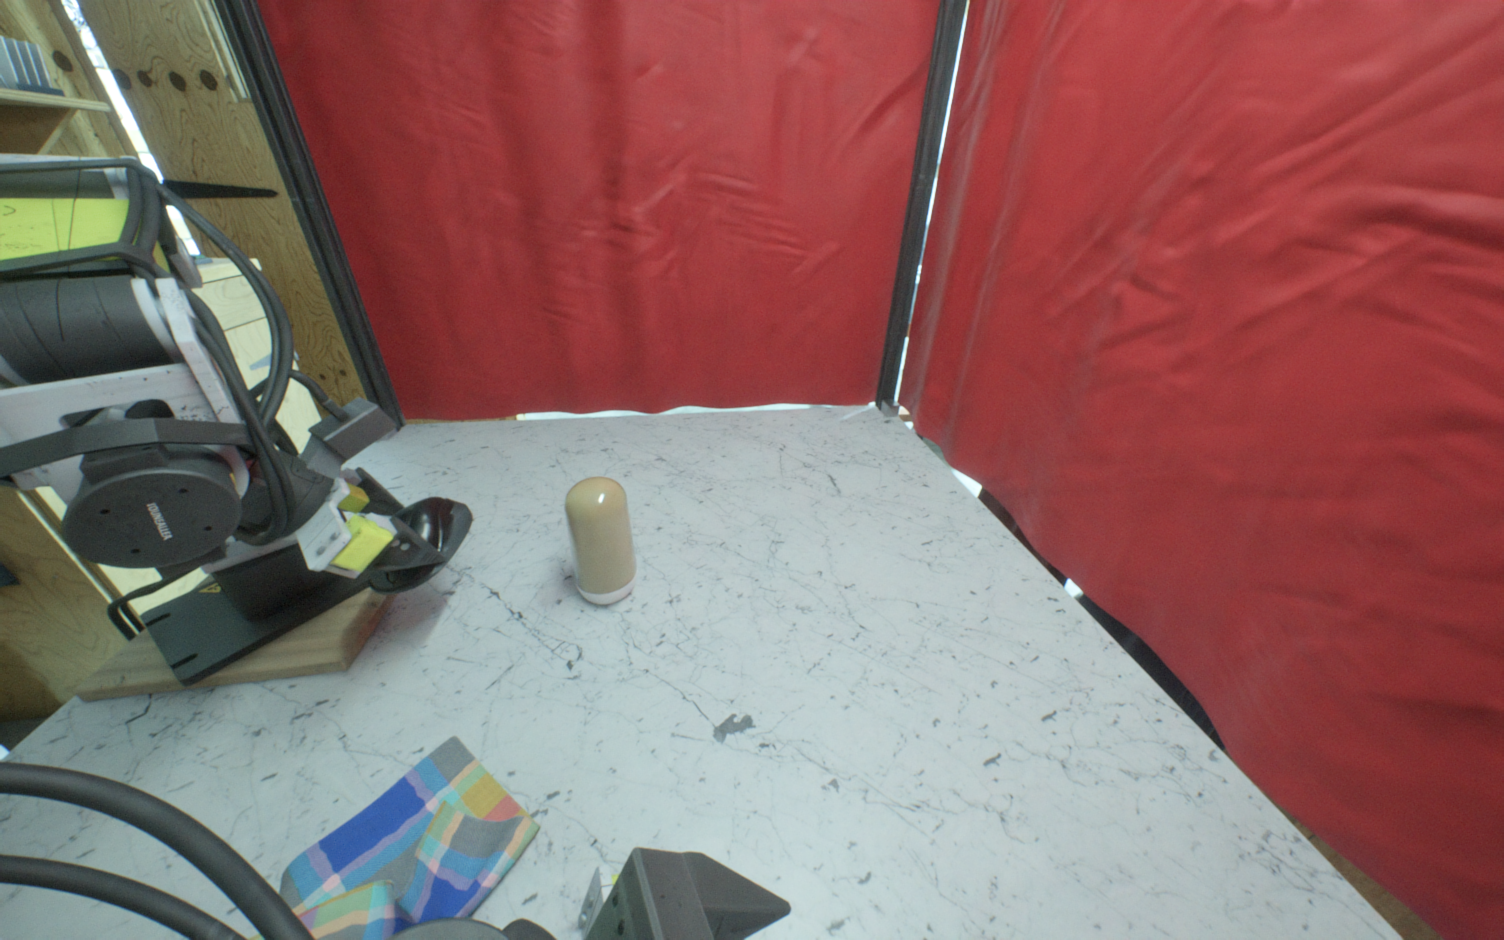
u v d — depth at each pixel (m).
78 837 0.314
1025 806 0.348
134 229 0.277
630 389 0.898
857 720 0.400
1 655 0.987
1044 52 0.556
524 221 0.746
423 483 0.683
